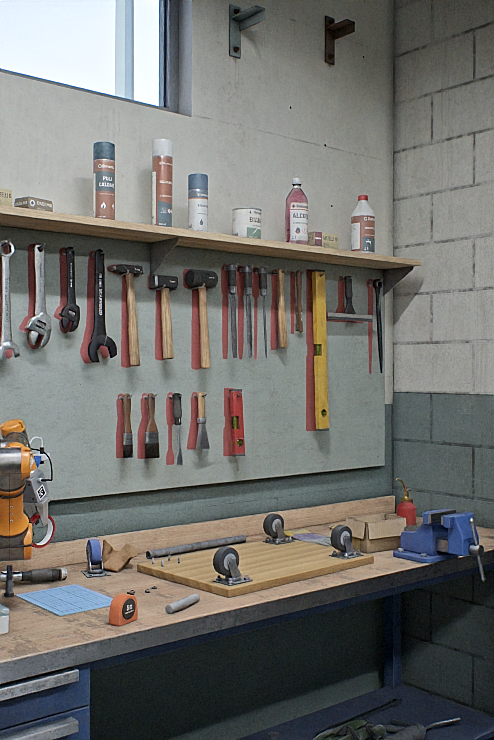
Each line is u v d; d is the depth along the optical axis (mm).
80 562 2648
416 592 3538
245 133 3116
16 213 2312
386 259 3278
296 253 3059
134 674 2813
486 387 3288
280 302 3120
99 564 2537
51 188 2620
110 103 2753
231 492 3075
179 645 2125
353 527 2839
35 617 2070
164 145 2712
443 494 3437
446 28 3435
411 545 2744
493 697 3259
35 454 2392
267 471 3137
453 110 3408
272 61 3200
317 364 3221
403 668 3587
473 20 3339
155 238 2716
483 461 3297
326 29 3375
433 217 3480
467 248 3356
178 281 2830
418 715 3218
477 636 3314
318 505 3354
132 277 2732
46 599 2219
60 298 2600
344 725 3000
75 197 2673
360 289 3457
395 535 2845
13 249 2456
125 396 2700
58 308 2596
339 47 3430
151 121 2854
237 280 3045
